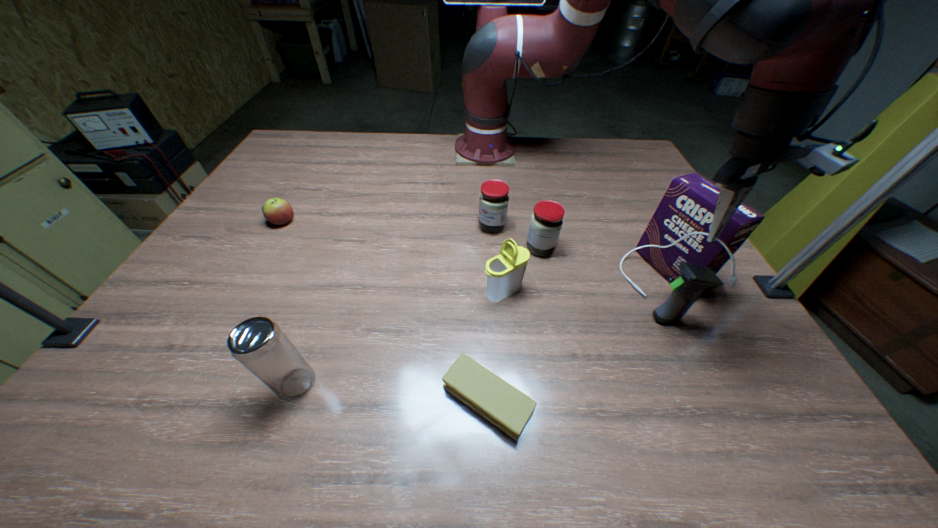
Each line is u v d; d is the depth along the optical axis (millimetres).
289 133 1201
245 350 445
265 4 3050
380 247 818
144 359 610
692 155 2665
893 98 2021
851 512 477
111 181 1435
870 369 1447
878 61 2101
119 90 2008
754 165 456
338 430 536
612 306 713
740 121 436
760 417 563
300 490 481
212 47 2707
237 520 456
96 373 590
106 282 728
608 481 496
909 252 1315
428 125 2941
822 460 521
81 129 1336
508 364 618
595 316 695
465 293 728
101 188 1461
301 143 1154
